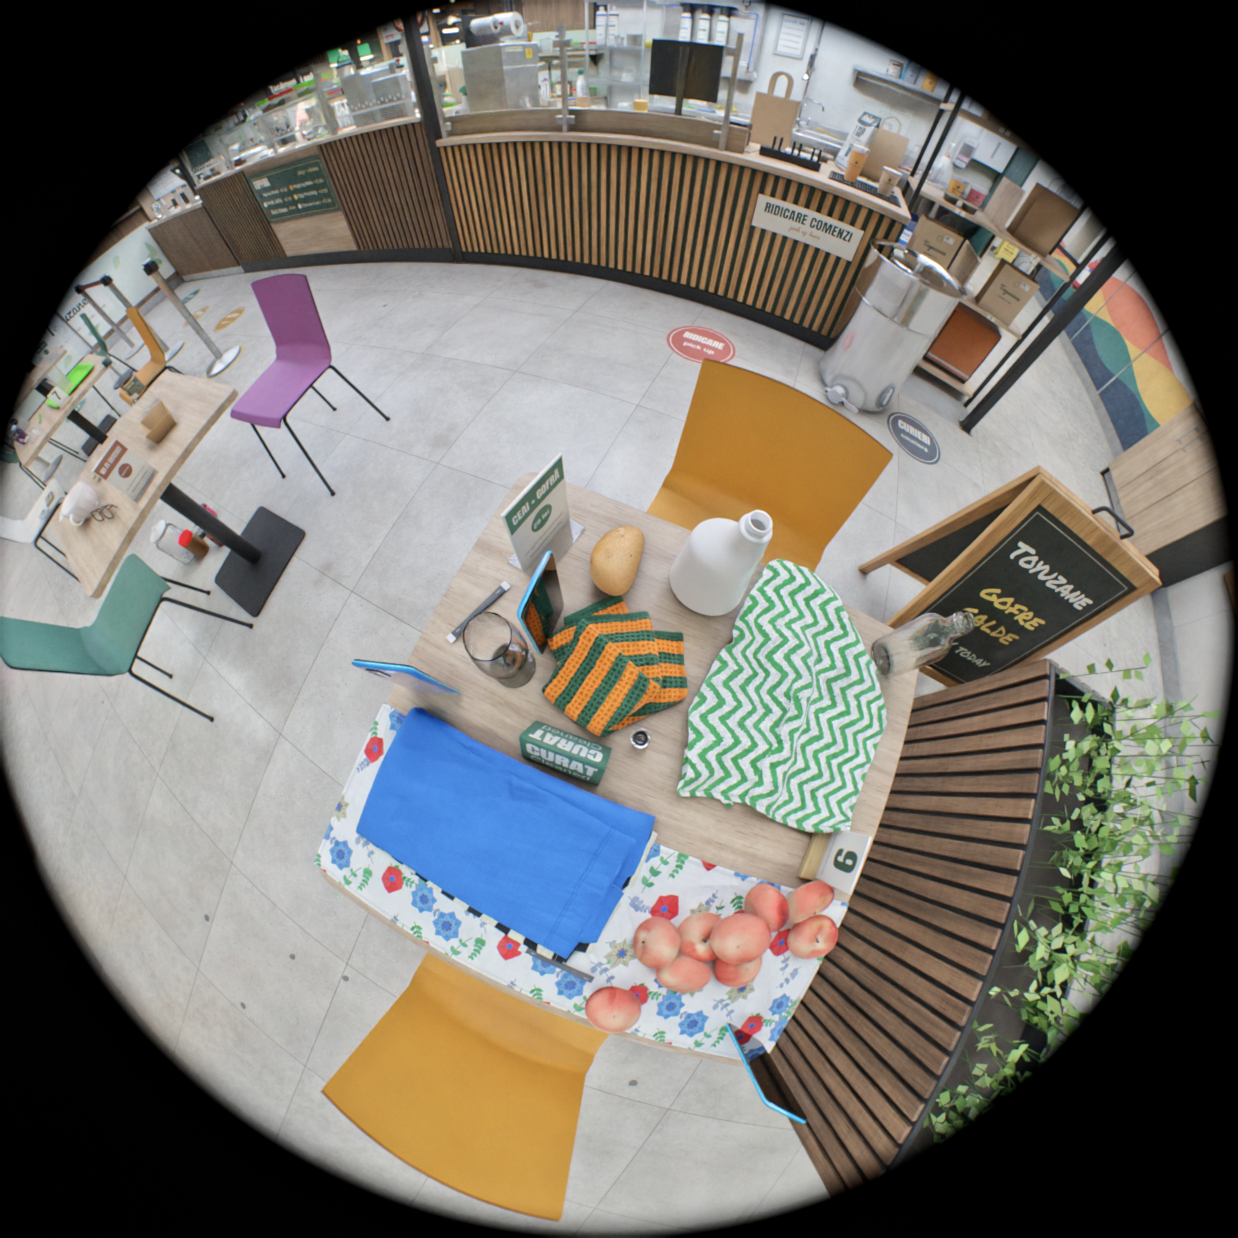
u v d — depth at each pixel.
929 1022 0.405
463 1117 0.337
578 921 0.414
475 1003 0.578
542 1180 0.265
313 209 1.841
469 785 0.472
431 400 1.672
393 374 1.752
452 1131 0.306
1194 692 1.019
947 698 0.881
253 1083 0.669
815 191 1.118
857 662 0.513
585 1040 0.565
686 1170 0.659
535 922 0.416
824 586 0.545
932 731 0.890
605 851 0.439
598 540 0.603
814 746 0.498
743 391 0.695
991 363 2.082
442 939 0.415
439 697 0.526
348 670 1.269
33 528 0.996
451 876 0.433
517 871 0.438
